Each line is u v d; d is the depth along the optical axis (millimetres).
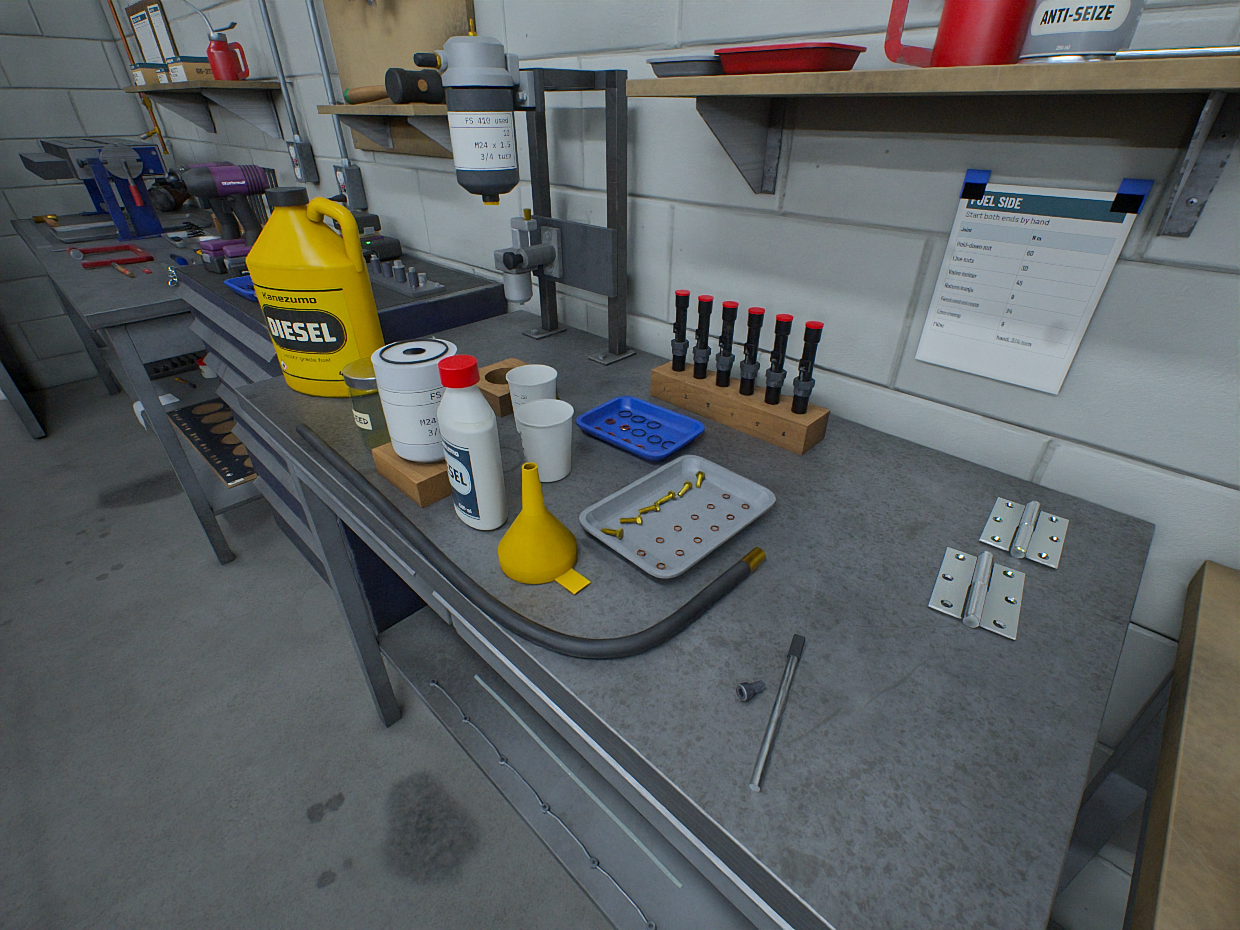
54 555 1948
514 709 1159
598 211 1046
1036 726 432
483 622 536
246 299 1213
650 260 1006
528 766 1059
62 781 1296
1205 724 455
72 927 1066
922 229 695
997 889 342
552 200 1119
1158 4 502
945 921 329
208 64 1817
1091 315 610
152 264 1864
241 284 1274
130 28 2570
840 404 857
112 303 1497
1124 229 567
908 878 347
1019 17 502
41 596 1785
